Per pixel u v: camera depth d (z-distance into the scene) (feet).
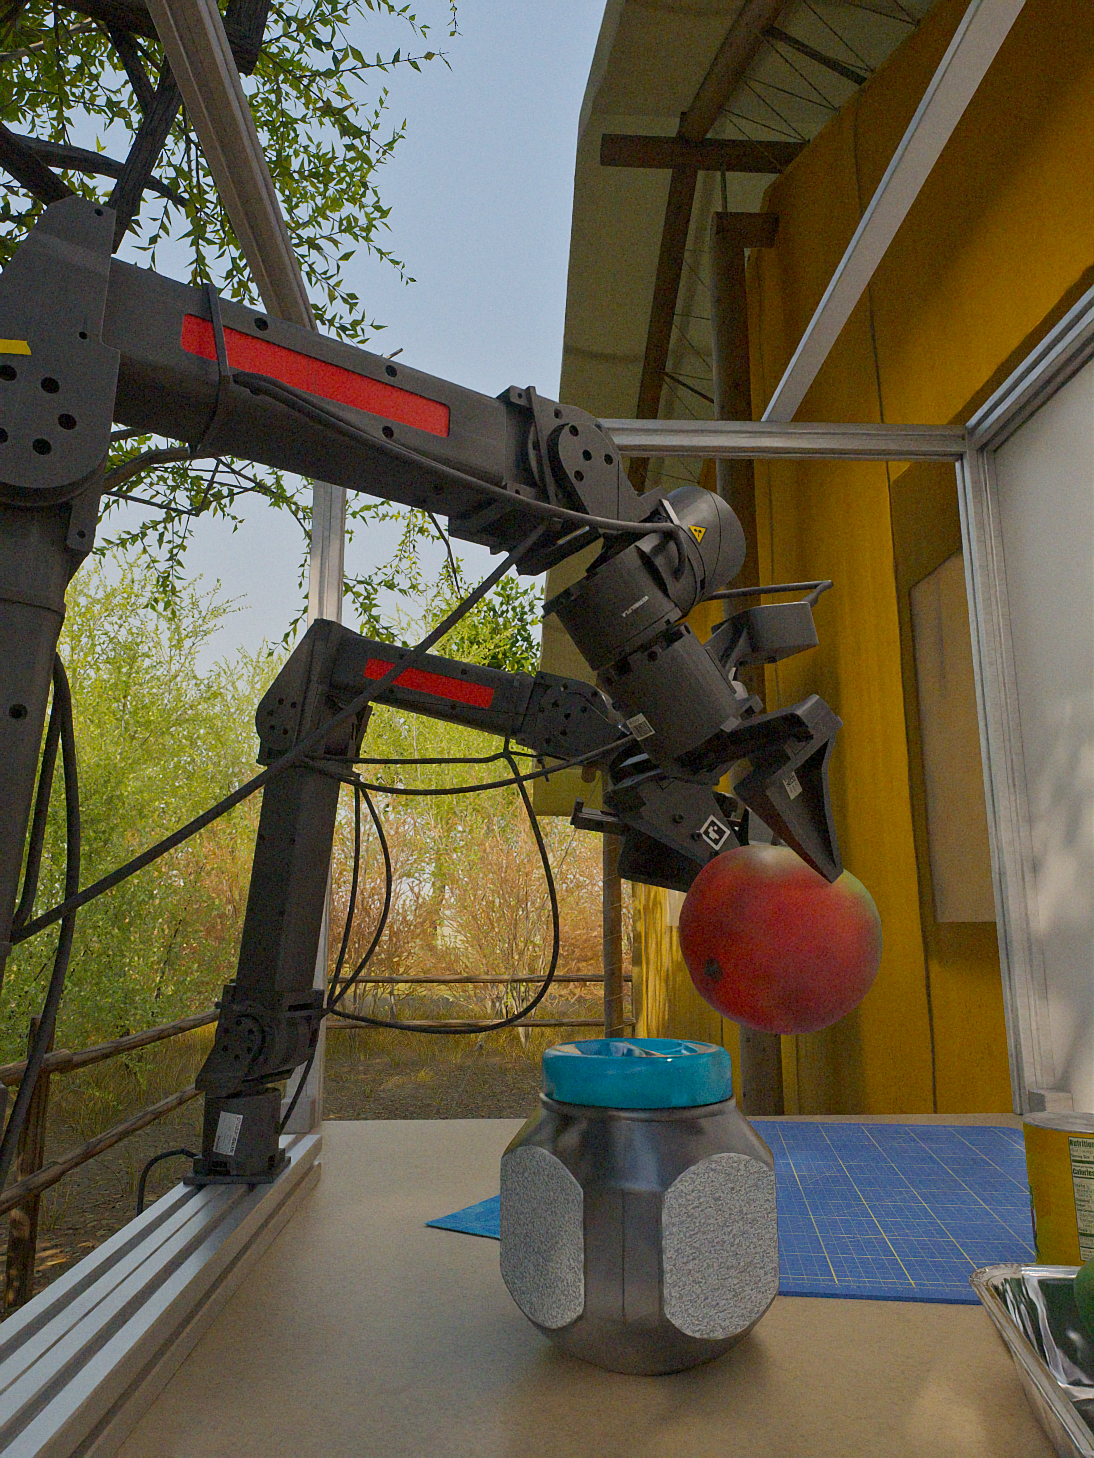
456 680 2.665
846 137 8.167
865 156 7.700
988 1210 2.773
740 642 1.828
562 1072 1.902
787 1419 1.621
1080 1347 1.735
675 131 10.749
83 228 1.209
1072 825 4.069
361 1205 2.882
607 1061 1.856
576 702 2.488
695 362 13.024
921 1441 1.551
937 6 6.519
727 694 1.744
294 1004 2.708
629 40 8.649
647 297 12.182
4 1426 1.340
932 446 4.730
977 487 4.699
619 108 10.388
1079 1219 2.154
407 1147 3.642
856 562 7.980
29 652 1.147
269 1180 2.600
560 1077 1.906
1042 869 4.295
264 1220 2.541
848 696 8.125
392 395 1.490
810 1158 3.402
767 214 10.324
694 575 1.772
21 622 1.148
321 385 1.424
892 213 3.350
